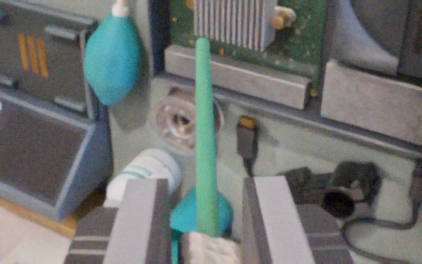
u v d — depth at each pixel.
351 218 0.505
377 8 0.398
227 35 0.466
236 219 0.636
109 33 0.532
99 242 0.085
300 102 0.483
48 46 0.609
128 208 0.087
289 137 0.546
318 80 0.486
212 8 0.459
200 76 0.161
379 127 0.454
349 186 0.495
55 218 0.610
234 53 0.511
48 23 0.591
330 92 0.460
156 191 0.093
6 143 0.647
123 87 0.553
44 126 0.639
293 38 0.477
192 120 0.551
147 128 0.628
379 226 0.549
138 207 0.087
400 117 0.441
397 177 0.511
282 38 0.481
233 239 0.645
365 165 0.513
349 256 0.081
